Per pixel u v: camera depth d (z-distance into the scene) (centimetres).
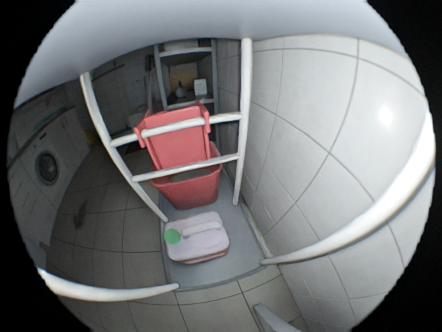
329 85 14.2
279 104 30.3
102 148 138.4
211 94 94.7
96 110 16.7
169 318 19.8
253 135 50.0
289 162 32.3
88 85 12.3
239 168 43.1
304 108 22.5
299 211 30.2
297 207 31.1
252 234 48.6
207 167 72.1
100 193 76.4
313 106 19.9
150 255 47.9
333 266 14.3
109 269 32.4
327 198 20.2
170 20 7.4
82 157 116.6
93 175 93.3
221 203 62.4
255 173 55.9
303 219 28.5
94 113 16.5
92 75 97.7
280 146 34.9
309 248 13.9
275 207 43.5
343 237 7.8
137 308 19.1
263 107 38.4
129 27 5.5
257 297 31.6
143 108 171.6
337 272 12.1
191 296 32.9
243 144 36.3
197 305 29.0
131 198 76.8
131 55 114.6
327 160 19.6
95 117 17.1
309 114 21.7
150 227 61.5
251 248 43.6
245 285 37.8
